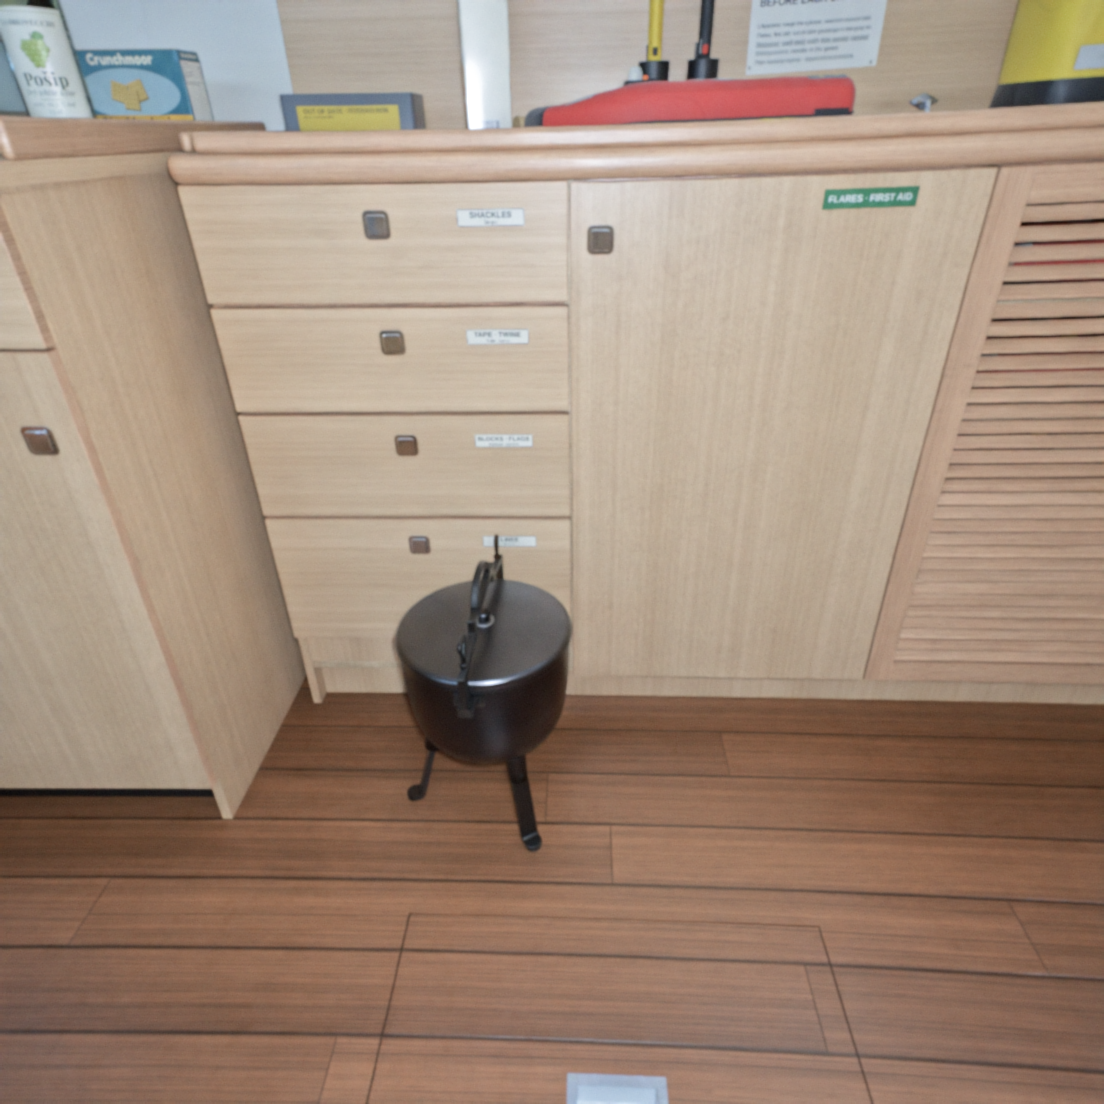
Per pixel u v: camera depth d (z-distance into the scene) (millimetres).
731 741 1252
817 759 1213
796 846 1071
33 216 734
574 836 1092
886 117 830
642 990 900
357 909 1000
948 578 1146
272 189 902
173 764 1055
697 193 883
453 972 924
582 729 1283
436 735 1000
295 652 1375
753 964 925
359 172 874
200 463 1037
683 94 885
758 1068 827
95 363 820
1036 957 931
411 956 943
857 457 1046
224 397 1106
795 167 854
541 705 980
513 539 1140
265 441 1074
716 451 1051
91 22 1284
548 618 1026
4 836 1125
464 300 958
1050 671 1225
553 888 1019
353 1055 848
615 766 1208
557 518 1123
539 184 886
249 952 955
